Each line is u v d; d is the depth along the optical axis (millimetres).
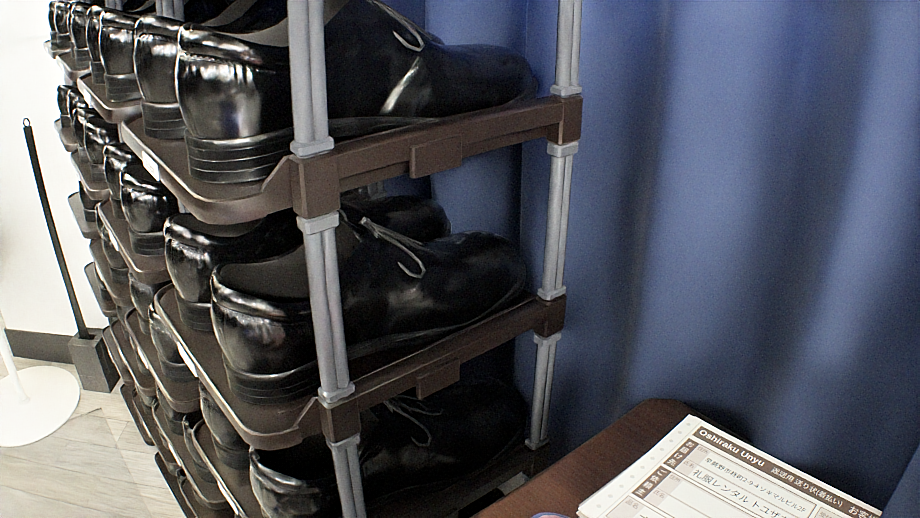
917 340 413
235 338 472
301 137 387
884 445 455
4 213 1503
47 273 1587
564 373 724
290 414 497
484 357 860
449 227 738
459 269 593
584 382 724
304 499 556
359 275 518
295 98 376
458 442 661
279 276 548
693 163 481
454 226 773
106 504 1276
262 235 590
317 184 401
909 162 354
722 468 470
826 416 449
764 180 488
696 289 529
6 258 1568
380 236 545
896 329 412
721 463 475
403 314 558
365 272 523
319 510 569
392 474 624
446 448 652
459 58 502
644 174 575
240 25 503
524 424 730
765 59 443
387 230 580
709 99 457
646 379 579
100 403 1584
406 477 638
